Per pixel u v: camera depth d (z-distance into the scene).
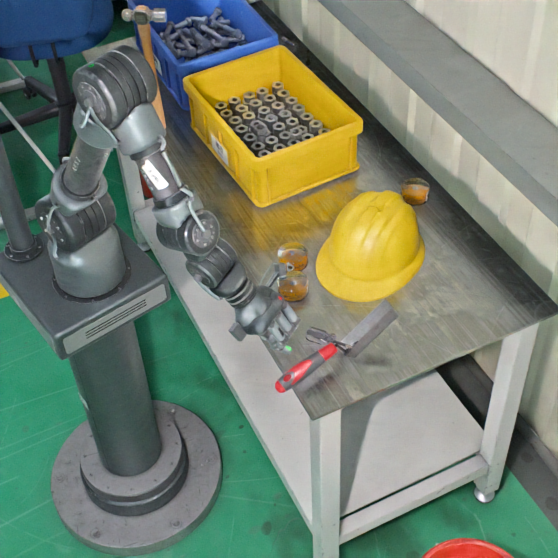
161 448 2.489
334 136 2.146
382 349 1.872
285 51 2.396
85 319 1.934
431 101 2.168
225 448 2.649
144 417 2.312
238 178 2.242
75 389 2.824
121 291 1.985
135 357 2.171
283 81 2.474
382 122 2.823
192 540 2.450
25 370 2.885
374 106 2.836
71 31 3.166
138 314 2.023
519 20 2.027
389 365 1.842
